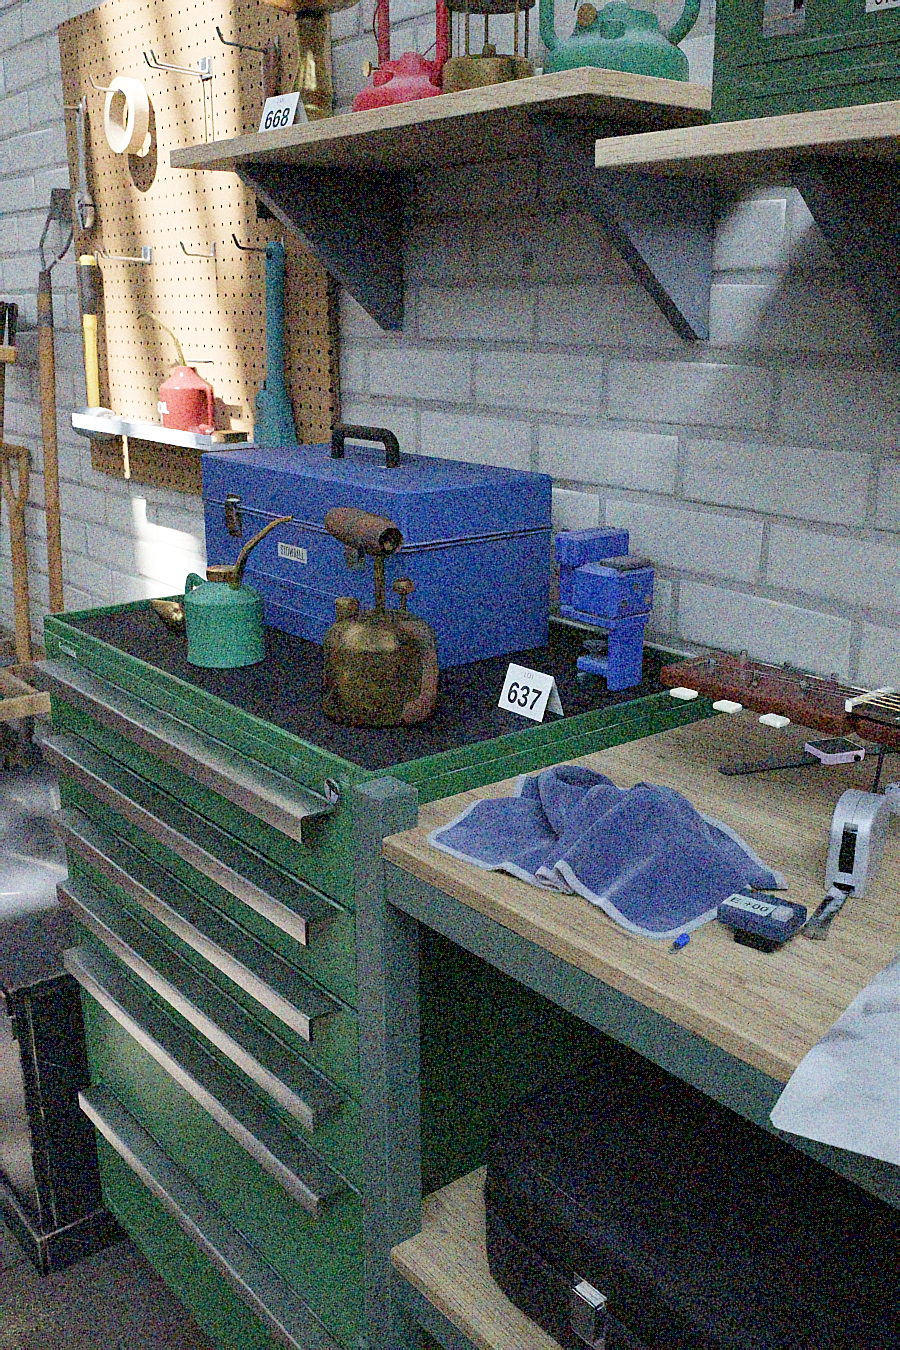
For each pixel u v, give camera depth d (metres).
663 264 1.162
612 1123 0.963
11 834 2.118
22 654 2.814
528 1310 0.919
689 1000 0.685
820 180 0.821
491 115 1.061
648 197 1.130
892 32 0.726
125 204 2.087
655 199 1.136
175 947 1.355
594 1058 1.250
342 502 1.300
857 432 1.120
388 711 1.113
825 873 0.837
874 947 0.741
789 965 0.721
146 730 1.222
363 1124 0.991
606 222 1.122
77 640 1.412
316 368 1.731
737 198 1.174
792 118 0.771
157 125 1.954
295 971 1.143
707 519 1.273
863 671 1.160
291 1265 1.274
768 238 1.153
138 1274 1.775
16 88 2.415
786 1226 0.854
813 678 0.959
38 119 2.362
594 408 1.368
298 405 1.784
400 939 0.928
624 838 0.812
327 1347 1.216
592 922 0.772
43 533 2.732
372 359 1.668
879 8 0.730
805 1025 0.661
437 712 1.167
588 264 1.336
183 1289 1.544
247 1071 1.185
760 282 1.172
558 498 1.439
